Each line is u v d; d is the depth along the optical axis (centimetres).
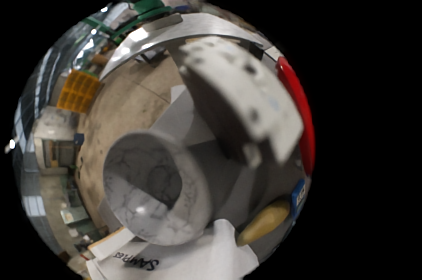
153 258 6.9
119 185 12.6
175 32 9.9
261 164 7.5
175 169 12.1
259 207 6.5
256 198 7.2
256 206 6.9
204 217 5.6
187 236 5.9
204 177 5.5
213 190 10.6
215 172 10.7
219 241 5.0
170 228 8.9
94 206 215.6
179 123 13.1
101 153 173.8
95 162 188.7
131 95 141.0
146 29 13.3
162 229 9.1
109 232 150.8
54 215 105.9
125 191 12.9
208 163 11.2
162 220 10.6
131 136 9.0
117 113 154.0
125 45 19.8
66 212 166.0
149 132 7.4
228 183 9.8
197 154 11.9
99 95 210.2
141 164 13.5
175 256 6.0
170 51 27.5
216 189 10.4
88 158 213.3
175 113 13.3
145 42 13.9
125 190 12.9
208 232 7.9
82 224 207.3
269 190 6.1
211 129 10.4
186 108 12.6
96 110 204.5
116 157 11.4
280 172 5.2
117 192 12.0
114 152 10.6
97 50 324.0
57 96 225.1
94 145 193.0
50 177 204.0
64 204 199.5
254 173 8.0
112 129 157.5
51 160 156.0
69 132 271.9
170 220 10.1
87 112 224.8
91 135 206.3
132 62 156.0
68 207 209.0
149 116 121.7
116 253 10.4
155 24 10.0
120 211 10.6
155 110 118.1
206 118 9.4
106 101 180.9
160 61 119.7
